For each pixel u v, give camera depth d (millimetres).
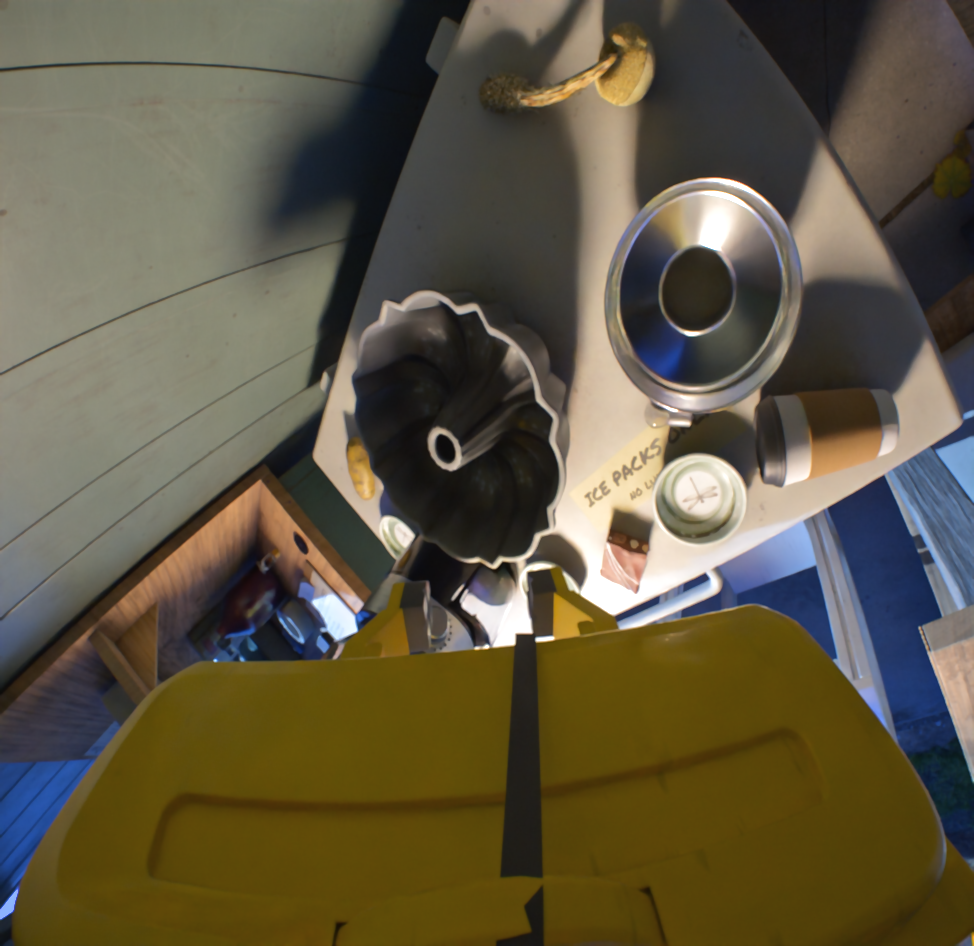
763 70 196
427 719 82
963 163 521
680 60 217
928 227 613
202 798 64
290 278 468
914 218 623
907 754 1238
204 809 64
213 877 53
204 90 221
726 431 328
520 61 262
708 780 66
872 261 214
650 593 463
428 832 63
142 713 76
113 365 304
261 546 922
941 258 622
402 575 482
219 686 89
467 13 259
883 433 223
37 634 385
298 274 477
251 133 282
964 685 281
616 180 277
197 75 210
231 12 198
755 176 230
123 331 292
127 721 74
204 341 402
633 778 69
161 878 51
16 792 501
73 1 122
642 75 210
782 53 617
